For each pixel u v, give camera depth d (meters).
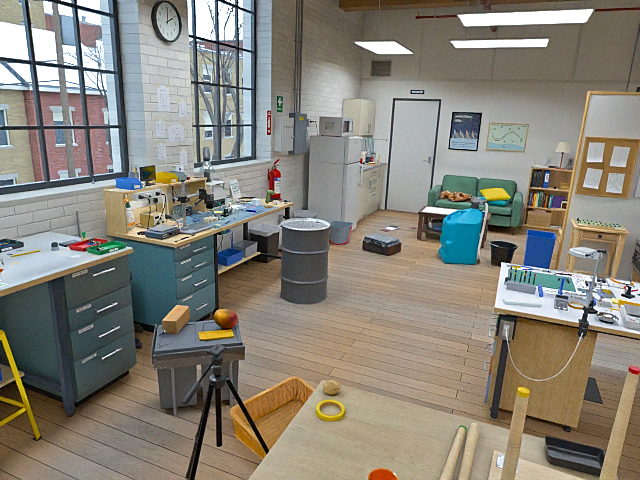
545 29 7.108
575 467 1.366
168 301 3.472
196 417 2.660
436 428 1.535
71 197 3.236
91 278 2.605
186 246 3.442
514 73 7.415
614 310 2.550
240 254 4.858
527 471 1.335
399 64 8.089
